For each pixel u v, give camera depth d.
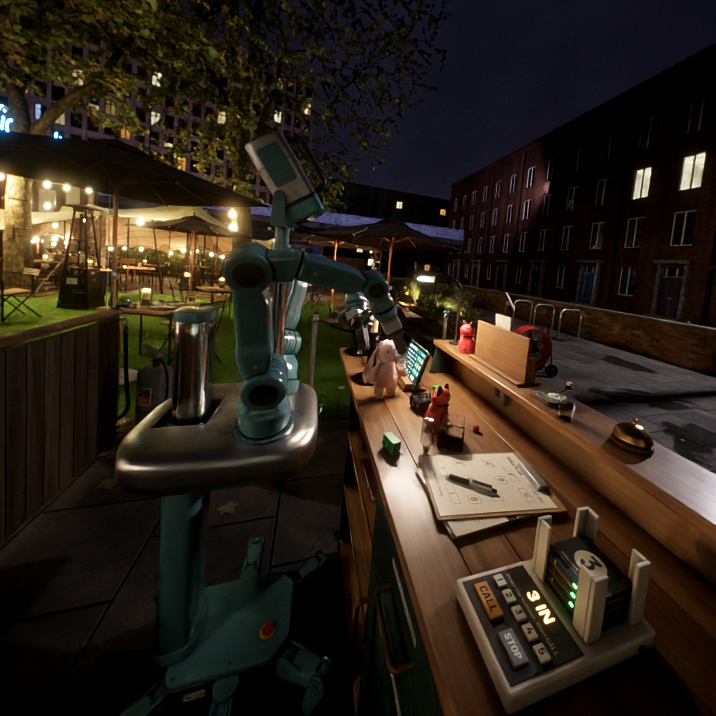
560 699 0.399
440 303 5.399
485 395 1.340
